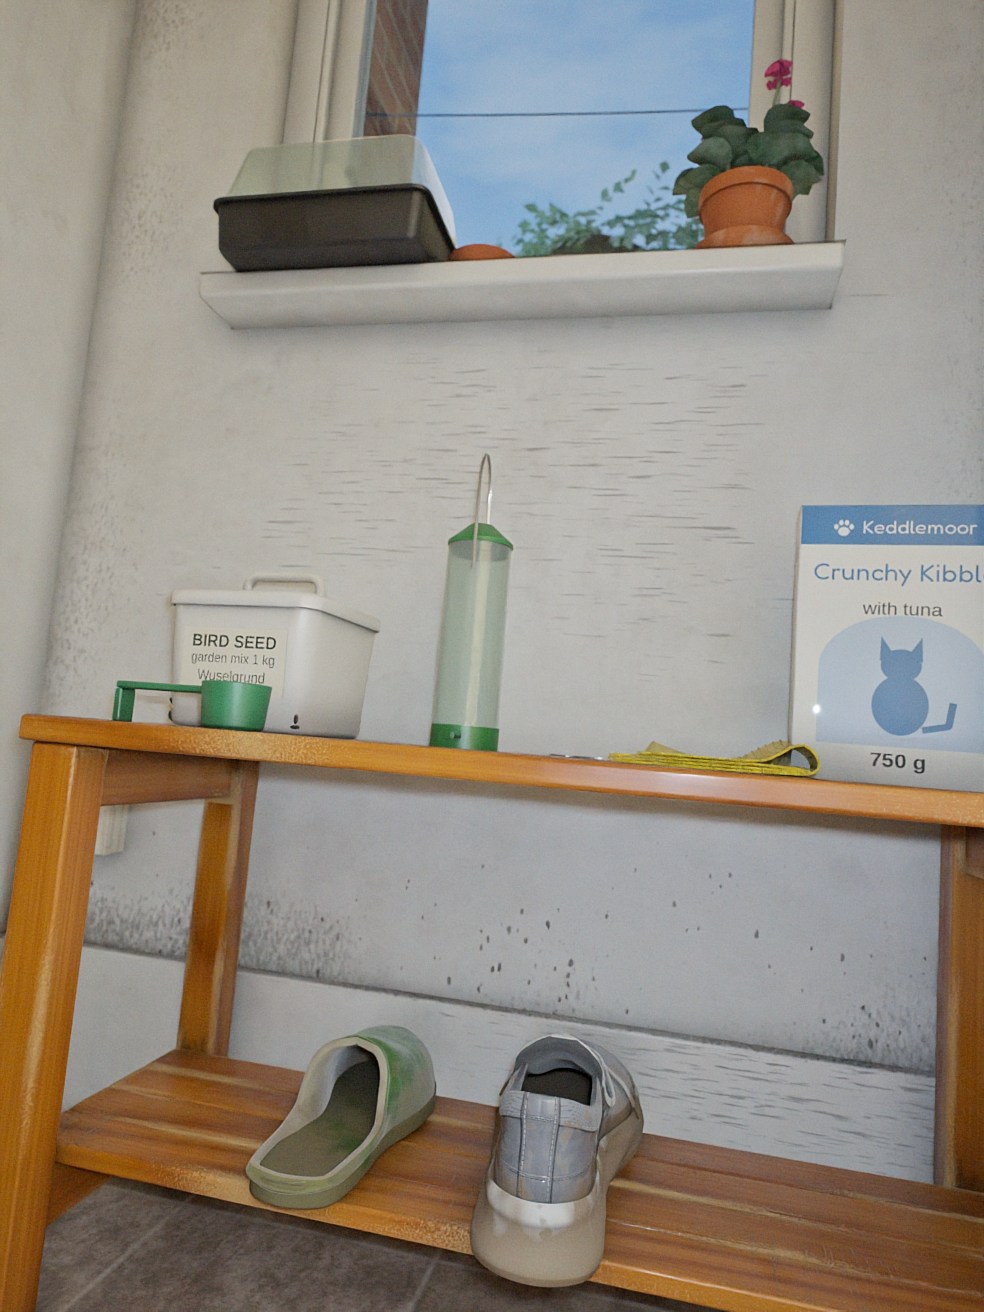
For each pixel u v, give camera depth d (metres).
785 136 0.865
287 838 0.964
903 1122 0.777
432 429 0.987
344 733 0.825
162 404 1.072
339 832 0.951
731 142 0.893
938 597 0.724
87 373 1.102
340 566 0.991
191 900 0.980
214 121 1.108
